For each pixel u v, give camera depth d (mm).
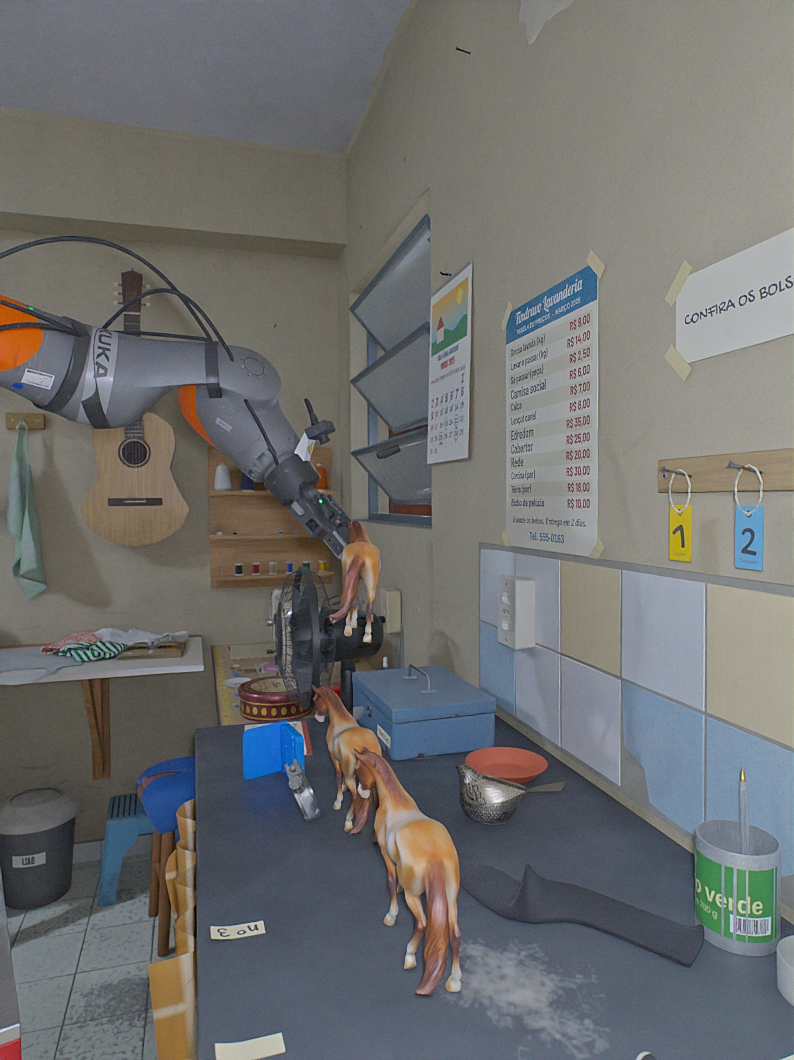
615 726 950
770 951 627
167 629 2556
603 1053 517
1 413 2387
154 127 2324
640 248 891
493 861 792
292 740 1007
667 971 606
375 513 2462
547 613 1127
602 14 962
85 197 2289
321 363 2683
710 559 779
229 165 2411
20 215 2255
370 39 1891
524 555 1202
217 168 2401
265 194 2446
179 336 1017
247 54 1949
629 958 623
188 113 2241
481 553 1384
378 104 2093
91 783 2499
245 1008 566
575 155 1035
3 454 2393
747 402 725
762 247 695
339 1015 557
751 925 624
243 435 1018
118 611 2508
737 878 626
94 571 2482
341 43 1906
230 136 2380
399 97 1883
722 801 759
